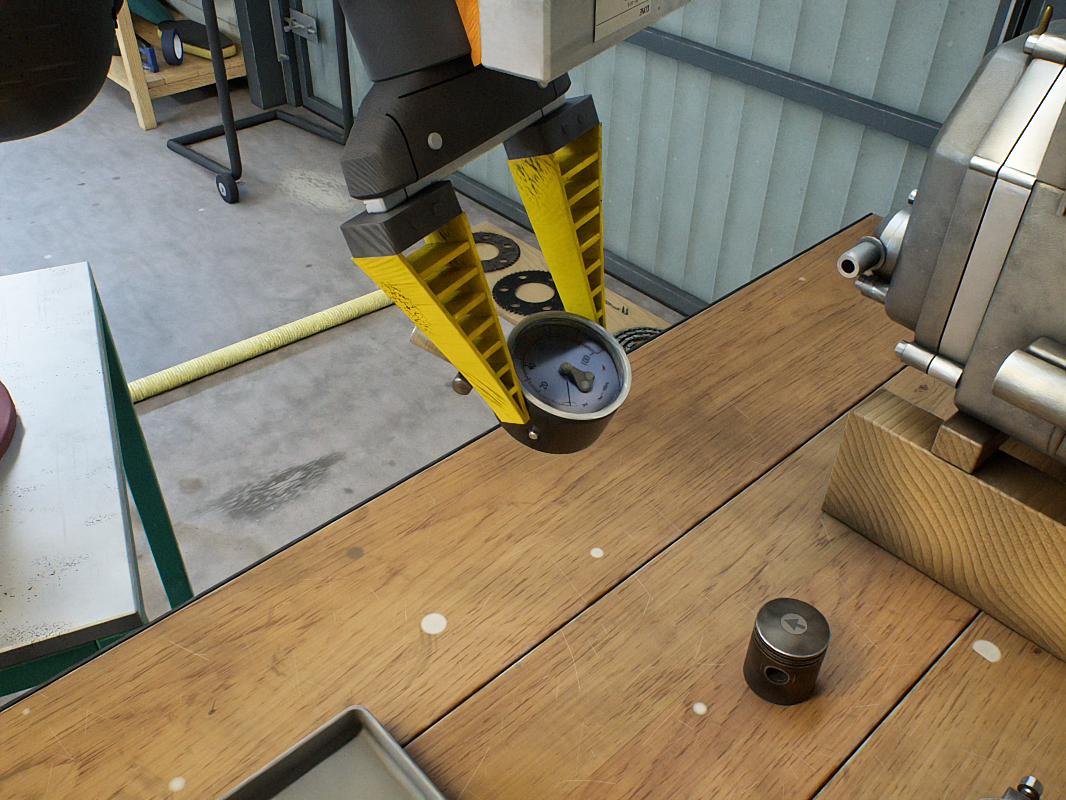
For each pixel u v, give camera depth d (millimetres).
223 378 2171
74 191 2881
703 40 2048
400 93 318
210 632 554
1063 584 525
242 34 3272
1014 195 466
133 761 490
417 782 469
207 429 2031
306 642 549
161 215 2772
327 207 2828
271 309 2396
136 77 3133
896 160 1831
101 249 2614
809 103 1881
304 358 2236
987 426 541
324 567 594
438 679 531
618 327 2328
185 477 1914
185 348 2259
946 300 518
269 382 2162
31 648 566
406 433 2032
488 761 493
